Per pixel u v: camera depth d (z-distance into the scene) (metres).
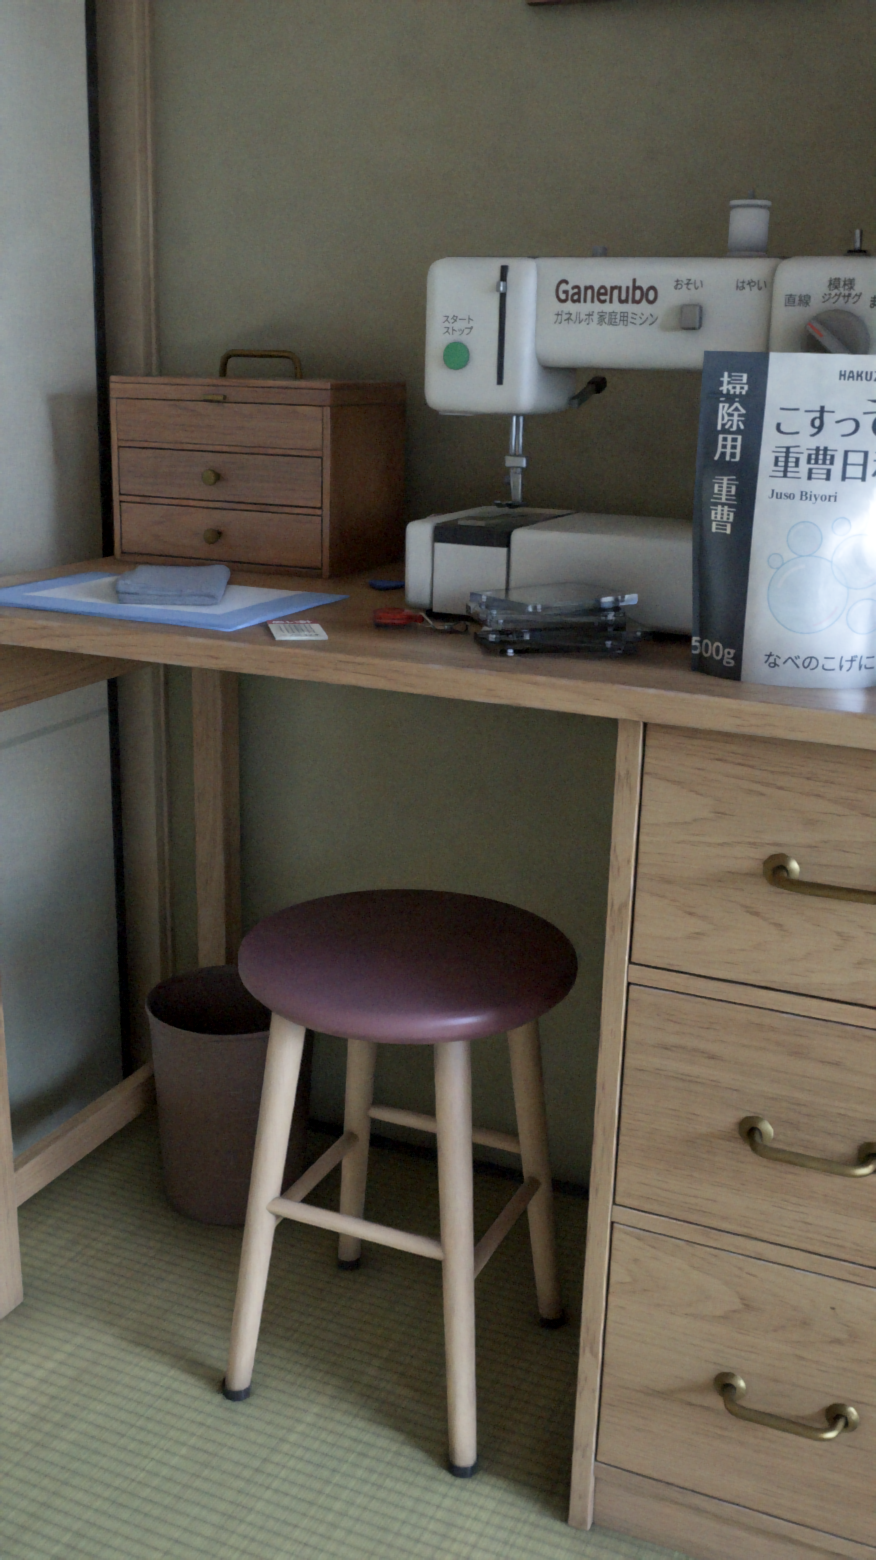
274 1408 1.358
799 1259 1.083
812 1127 1.053
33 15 1.470
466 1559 1.191
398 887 1.744
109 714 1.752
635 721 1.030
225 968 1.737
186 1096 1.597
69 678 1.453
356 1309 1.504
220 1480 1.268
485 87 1.472
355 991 1.216
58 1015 1.741
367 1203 1.693
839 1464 1.112
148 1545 1.196
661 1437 1.171
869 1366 1.082
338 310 1.595
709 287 1.114
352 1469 1.286
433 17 1.475
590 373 1.501
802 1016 1.038
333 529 1.432
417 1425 1.341
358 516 1.477
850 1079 1.033
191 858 1.855
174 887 1.877
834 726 0.955
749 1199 1.088
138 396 1.473
